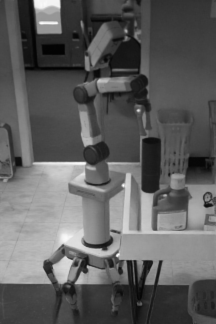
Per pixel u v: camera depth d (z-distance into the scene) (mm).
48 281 3982
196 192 3259
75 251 3561
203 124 5439
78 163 5781
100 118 3319
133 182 3263
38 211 4895
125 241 2722
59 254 3631
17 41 5078
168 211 2784
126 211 2896
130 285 2906
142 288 3672
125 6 7047
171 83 5234
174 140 5444
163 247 2728
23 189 5278
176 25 4955
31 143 5736
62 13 8564
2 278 4023
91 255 3501
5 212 4888
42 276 4037
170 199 2771
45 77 8696
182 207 2788
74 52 8873
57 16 8586
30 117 7067
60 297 3818
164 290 3869
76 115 7107
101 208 3410
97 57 3063
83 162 5809
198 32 4980
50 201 5056
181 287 3896
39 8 8533
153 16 4921
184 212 2809
